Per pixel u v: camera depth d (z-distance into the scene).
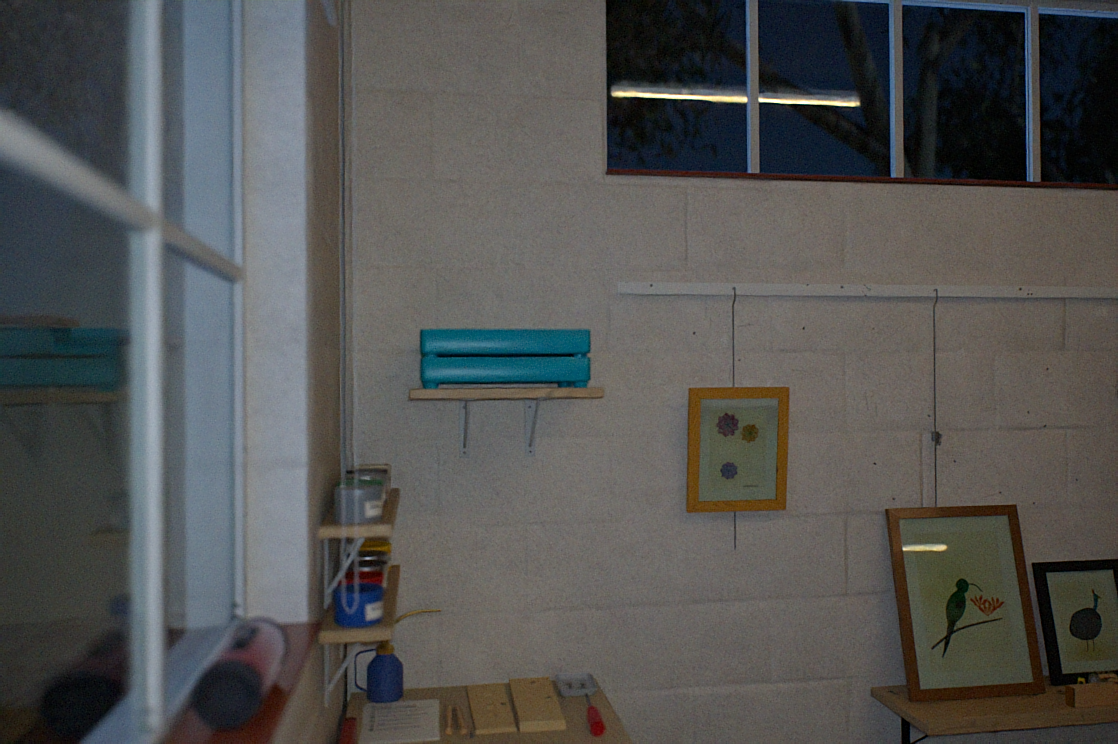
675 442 2.113
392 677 1.899
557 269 2.073
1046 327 2.266
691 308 2.120
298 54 1.399
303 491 1.394
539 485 2.059
